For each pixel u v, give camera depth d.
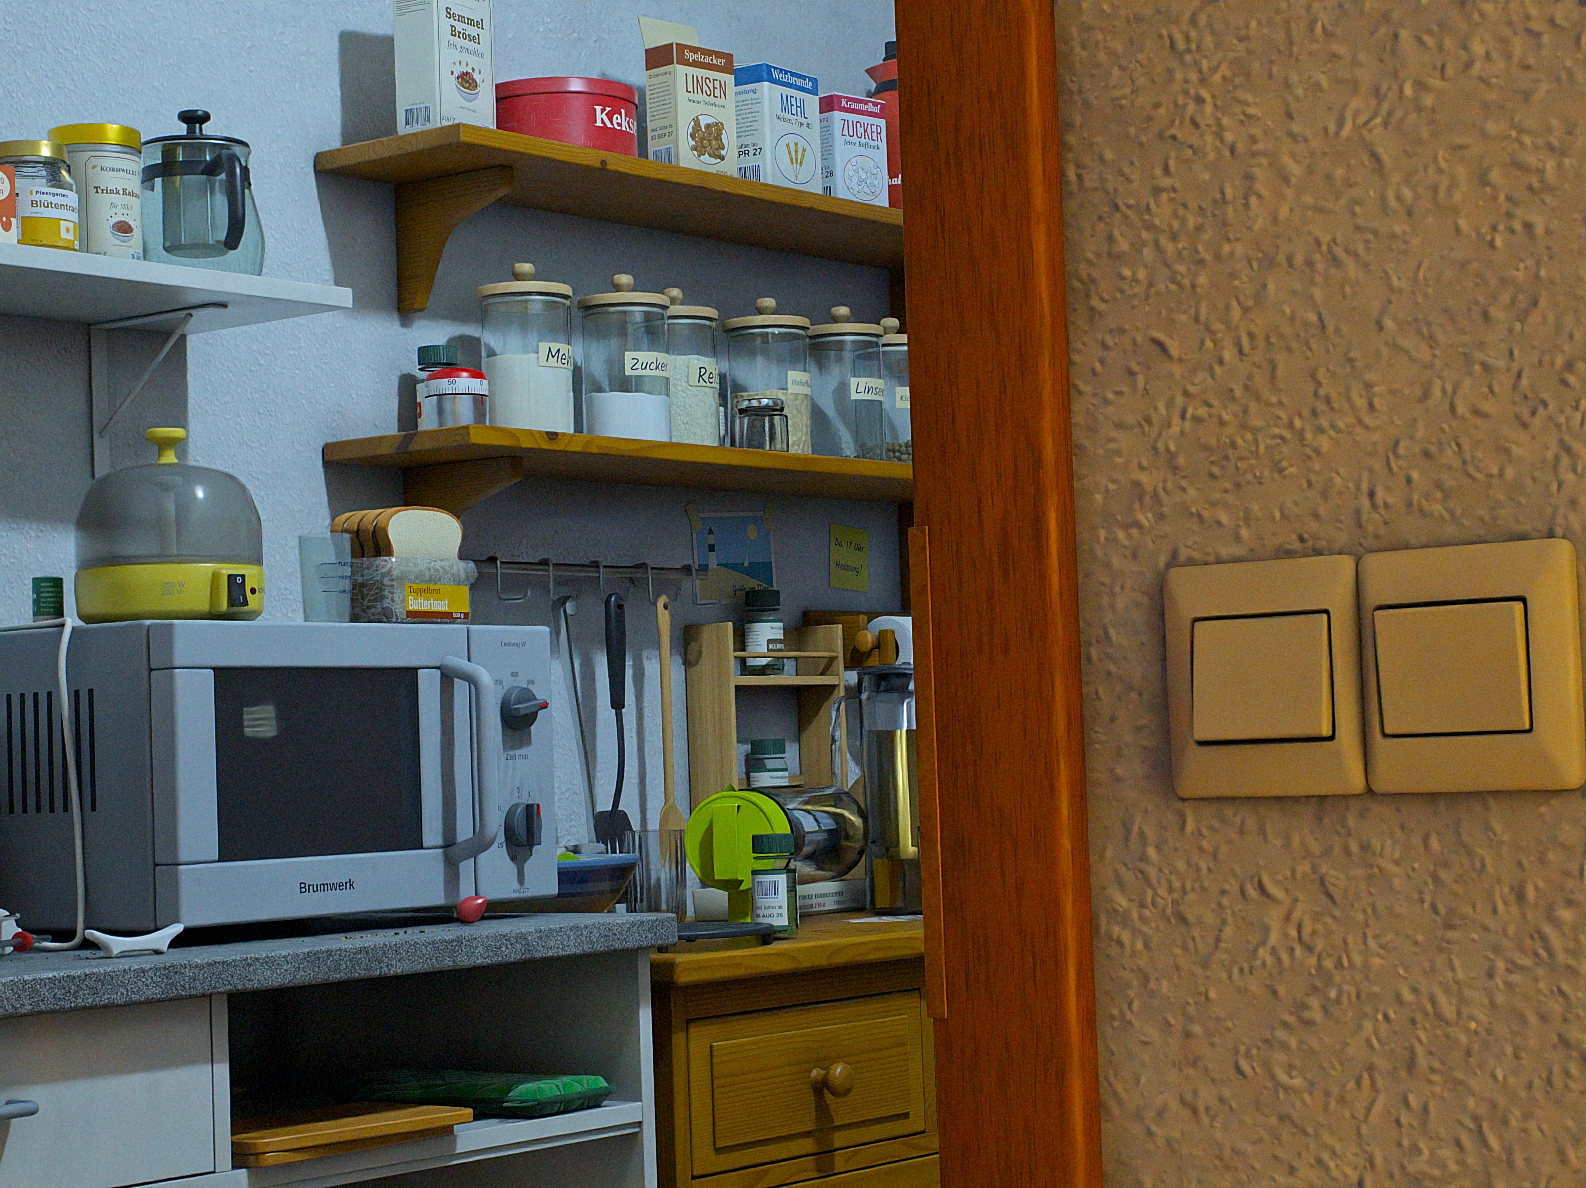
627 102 3.242
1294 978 1.081
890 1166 3.039
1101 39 1.137
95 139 2.724
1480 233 1.045
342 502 3.145
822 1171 2.954
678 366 3.390
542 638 2.804
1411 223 1.060
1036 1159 1.126
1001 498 1.141
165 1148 2.312
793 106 3.529
